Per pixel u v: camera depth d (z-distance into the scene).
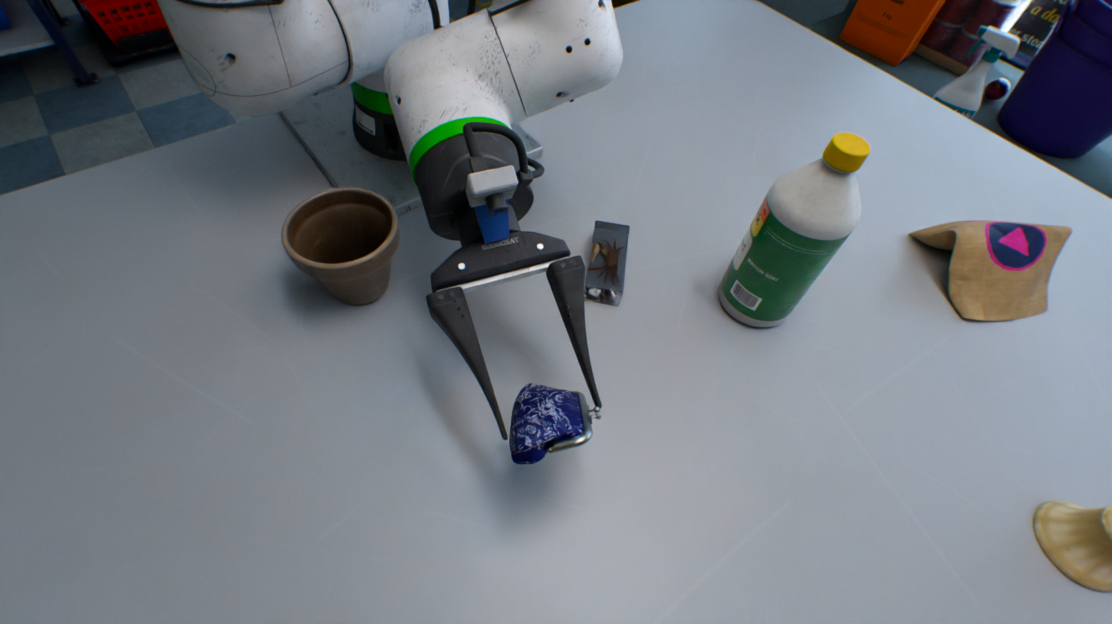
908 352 0.637
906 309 0.676
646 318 0.636
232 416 0.528
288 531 0.472
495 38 0.480
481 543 0.478
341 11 0.536
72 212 0.662
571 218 0.723
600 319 0.630
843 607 0.471
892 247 0.739
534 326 0.617
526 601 0.455
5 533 0.454
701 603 0.464
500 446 0.532
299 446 0.516
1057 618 0.479
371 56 0.587
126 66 2.340
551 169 0.778
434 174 0.465
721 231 0.731
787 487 0.530
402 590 0.452
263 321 0.593
